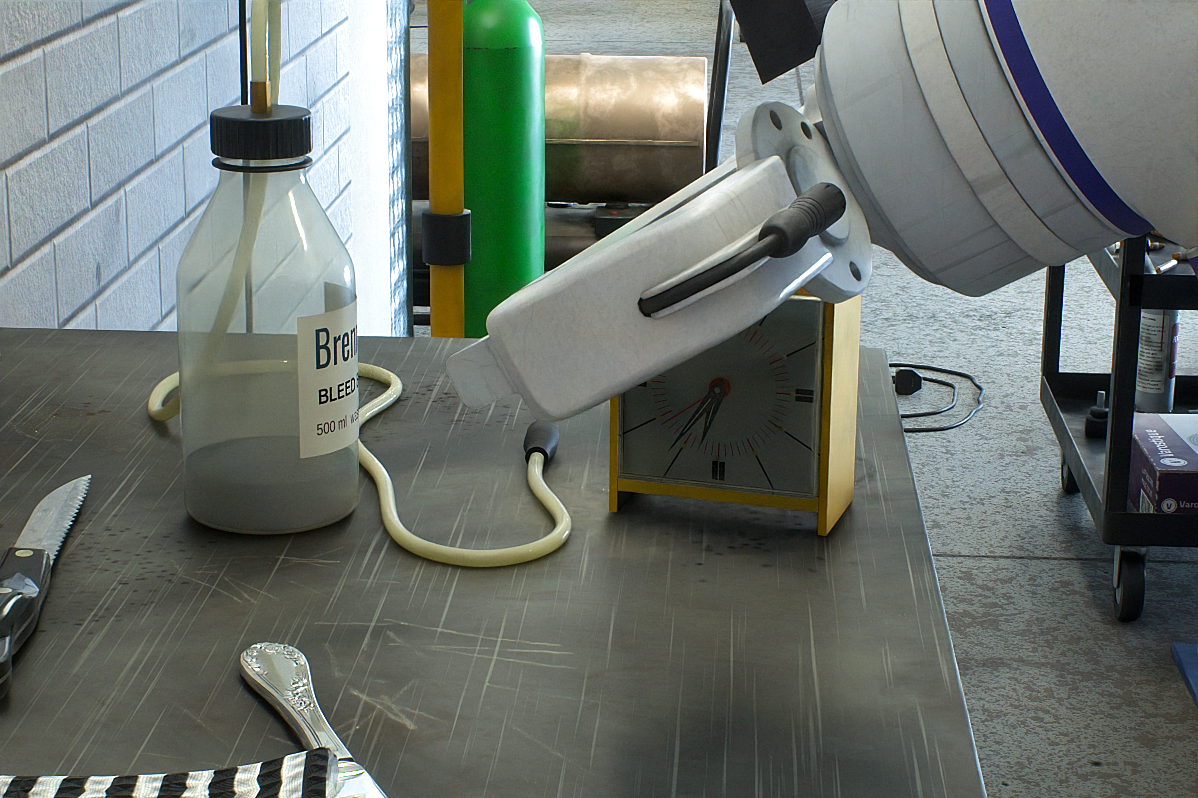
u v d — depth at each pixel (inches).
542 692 32.02
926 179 25.25
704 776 29.51
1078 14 24.06
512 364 25.45
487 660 33.10
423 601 35.29
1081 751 116.96
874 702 31.80
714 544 37.87
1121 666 127.62
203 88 94.18
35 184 71.79
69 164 75.42
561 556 37.26
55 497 38.92
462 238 75.24
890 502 40.01
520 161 164.57
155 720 31.00
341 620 34.52
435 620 34.55
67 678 32.33
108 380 46.93
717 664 33.04
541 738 30.57
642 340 24.85
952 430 170.18
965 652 129.34
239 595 35.46
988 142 24.78
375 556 37.18
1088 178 24.70
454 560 37.03
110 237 80.62
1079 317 203.22
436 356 48.94
